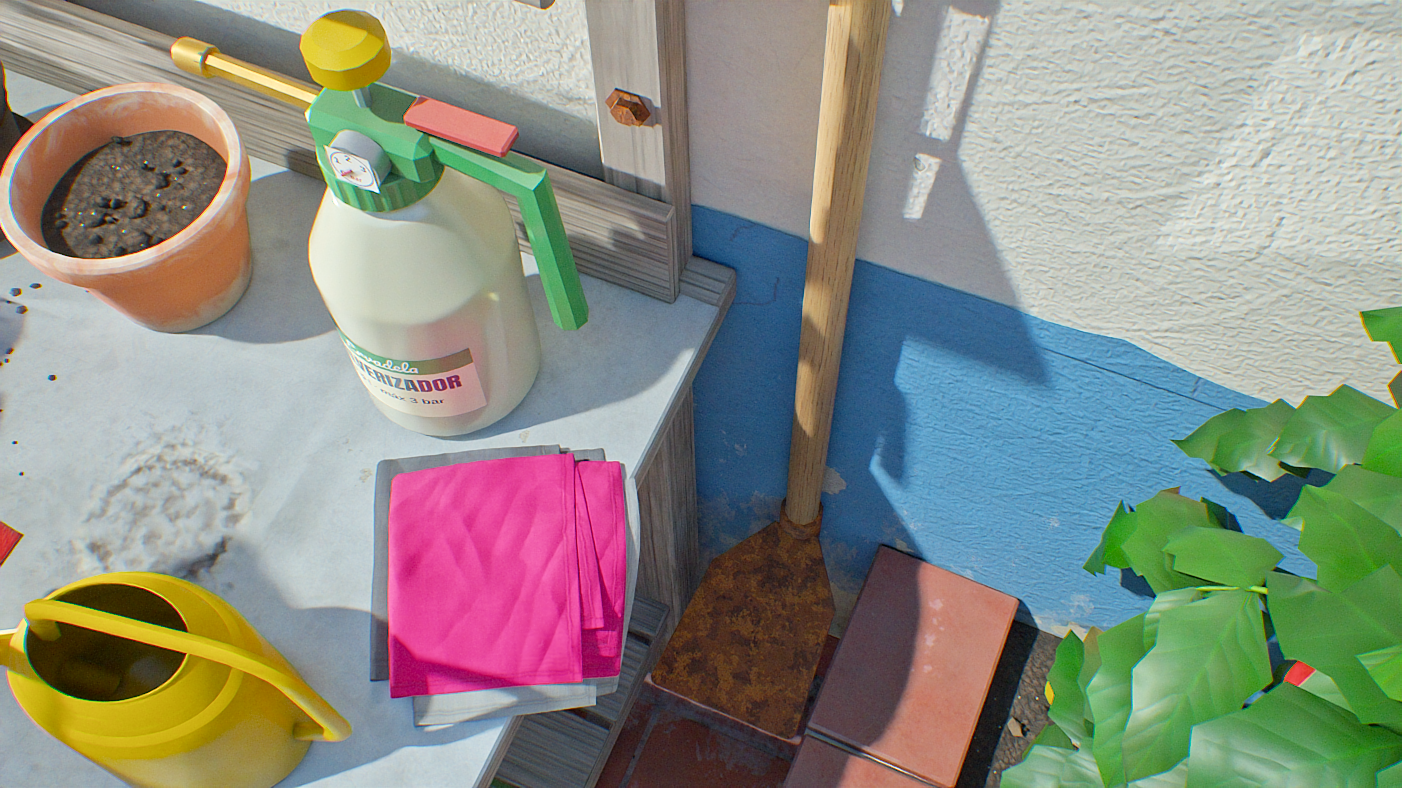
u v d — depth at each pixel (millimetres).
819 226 799
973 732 1205
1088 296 818
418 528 826
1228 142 671
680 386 899
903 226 835
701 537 1418
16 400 894
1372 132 630
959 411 992
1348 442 724
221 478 862
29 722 782
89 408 891
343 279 737
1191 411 873
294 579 827
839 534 1266
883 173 801
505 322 797
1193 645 595
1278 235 710
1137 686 599
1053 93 692
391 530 823
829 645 1527
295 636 808
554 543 824
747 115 808
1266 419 790
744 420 1149
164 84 878
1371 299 721
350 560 833
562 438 876
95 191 871
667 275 897
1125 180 723
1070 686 955
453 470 843
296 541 840
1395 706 391
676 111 794
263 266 949
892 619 1198
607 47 748
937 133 753
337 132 670
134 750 658
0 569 832
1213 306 778
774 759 1582
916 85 728
